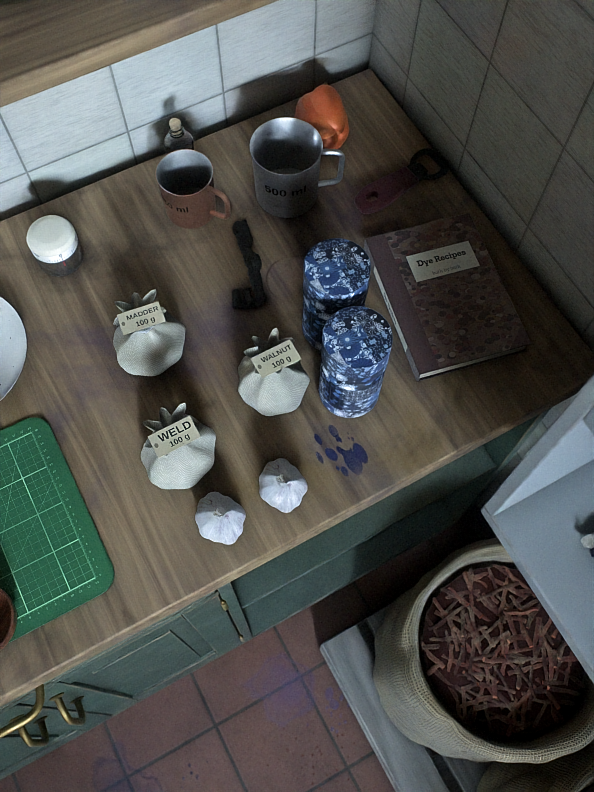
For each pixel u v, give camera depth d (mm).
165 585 879
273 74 1139
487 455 1355
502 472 1477
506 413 965
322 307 899
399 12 1076
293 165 1107
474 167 1082
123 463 937
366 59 1212
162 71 1033
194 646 1366
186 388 977
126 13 697
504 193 1044
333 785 1569
